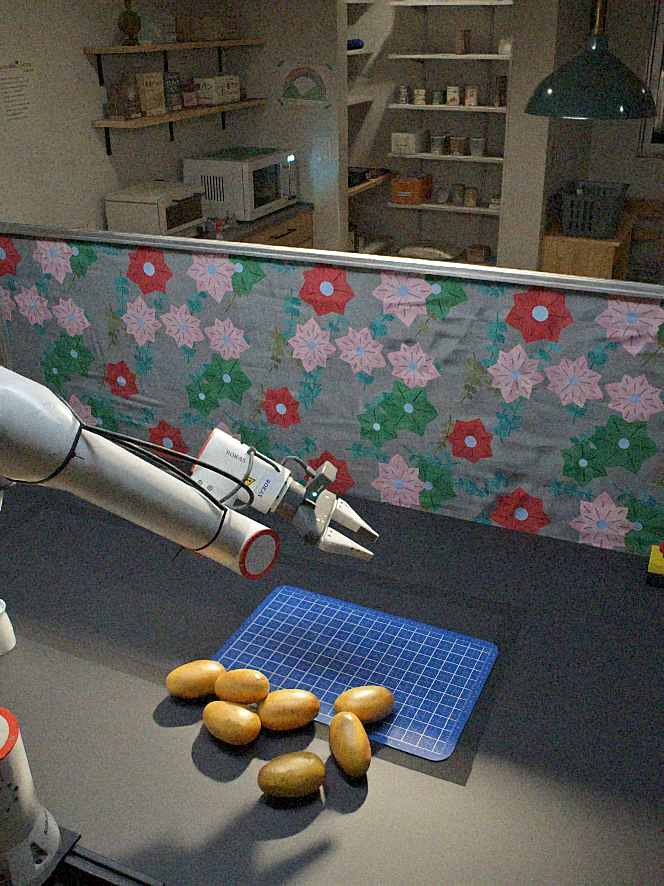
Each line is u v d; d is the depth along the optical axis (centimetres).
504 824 117.3
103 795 122.6
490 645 151.0
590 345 161.8
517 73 373.7
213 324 195.1
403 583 168.4
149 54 370.2
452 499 188.6
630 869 110.3
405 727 133.8
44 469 94.6
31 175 320.7
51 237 203.8
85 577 171.4
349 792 122.8
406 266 168.7
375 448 191.2
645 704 137.4
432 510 191.9
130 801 121.6
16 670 146.7
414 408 183.0
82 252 201.8
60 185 335.8
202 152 421.0
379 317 177.4
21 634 155.4
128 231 354.5
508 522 185.2
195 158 399.5
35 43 309.8
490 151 519.2
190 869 111.5
